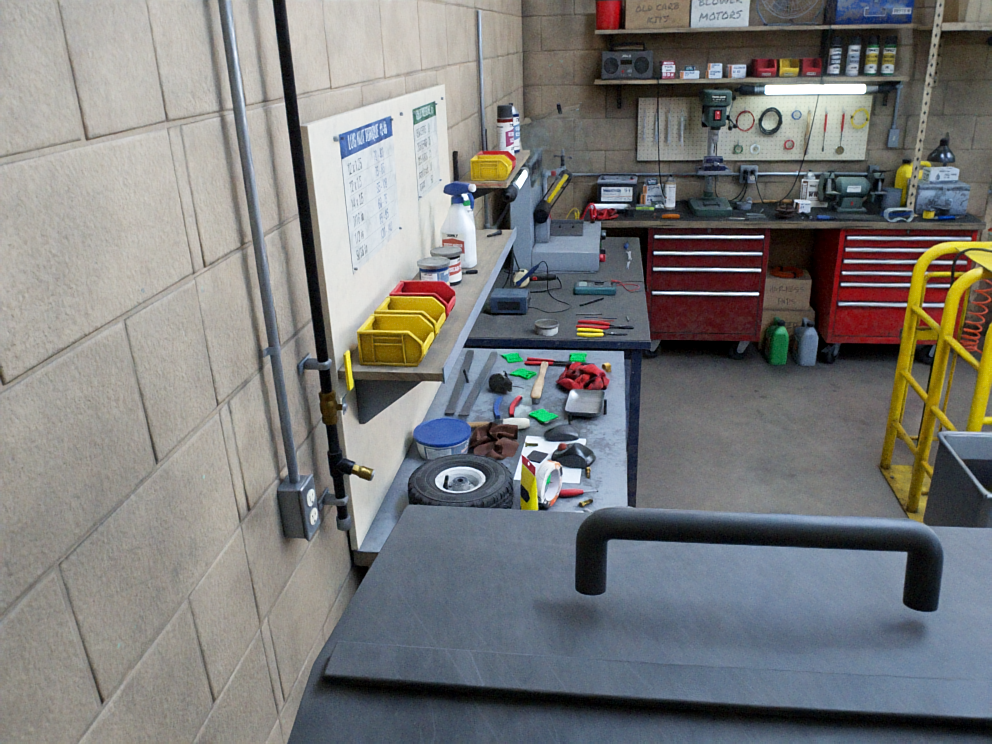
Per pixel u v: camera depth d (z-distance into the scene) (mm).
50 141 792
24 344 763
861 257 4532
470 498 1800
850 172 4906
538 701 378
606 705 375
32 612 779
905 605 425
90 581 870
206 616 1131
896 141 4761
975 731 352
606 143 5029
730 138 4900
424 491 1833
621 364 2713
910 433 3977
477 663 390
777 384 4577
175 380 1039
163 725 1020
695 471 3703
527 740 364
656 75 4836
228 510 1195
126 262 926
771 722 363
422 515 569
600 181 4900
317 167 1467
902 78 4422
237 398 1218
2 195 729
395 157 1994
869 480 3578
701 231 4592
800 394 4443
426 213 2343
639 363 2974
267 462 1330
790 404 4329
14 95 740
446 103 2691
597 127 4998
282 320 1380
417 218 2235
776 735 358
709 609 446
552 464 1875
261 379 1302
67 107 816
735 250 4611
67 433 829
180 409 1053
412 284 1906
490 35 3607
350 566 1778
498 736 366
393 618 441
